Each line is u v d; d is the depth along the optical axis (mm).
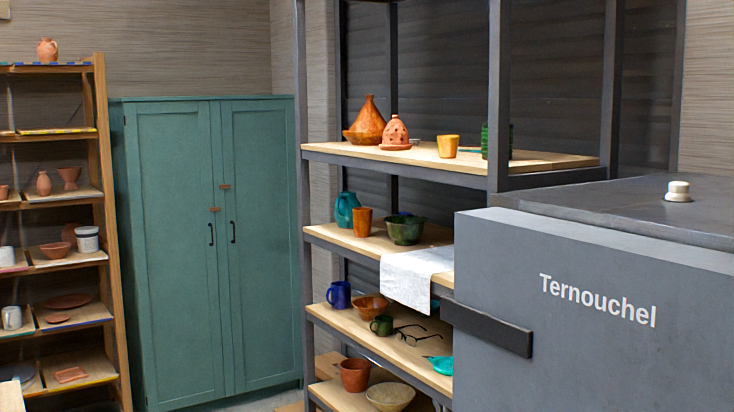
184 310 3568
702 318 879
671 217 1120
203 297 3616
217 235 3603
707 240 994
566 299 1089
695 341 891
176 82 3859
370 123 2506
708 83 1725
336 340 3822
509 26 1626
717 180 1582
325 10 3497
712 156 1737
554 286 1109
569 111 2275
